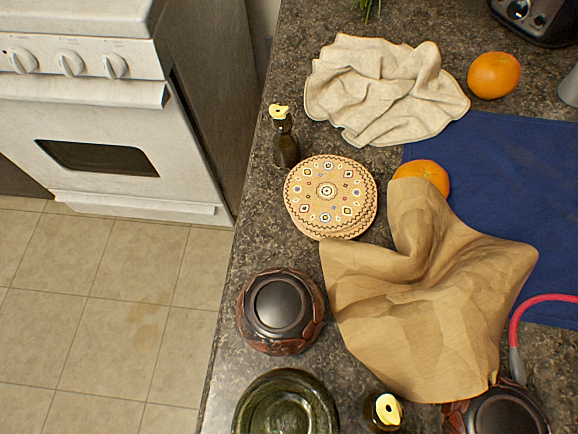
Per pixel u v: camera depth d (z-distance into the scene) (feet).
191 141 3.023
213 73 3.286
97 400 4.035
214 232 4.801
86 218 4.964
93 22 2.116
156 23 2.228
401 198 1.363
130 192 4.006
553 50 1.846
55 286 4.590
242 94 4.333
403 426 1.203
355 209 1.422
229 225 4.494
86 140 3.196
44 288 4.585
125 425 3.924
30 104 2.840
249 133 4.862
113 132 3.041
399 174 1.420
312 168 1.505
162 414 3.952
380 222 1.502
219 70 3.440
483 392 1.071
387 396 0.957
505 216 1.485
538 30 1.757
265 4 4.198
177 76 2.631
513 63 1.604
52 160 3.581
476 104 1.727
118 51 2.274
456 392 1.080
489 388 1.076
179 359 4.175
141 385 4.079
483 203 1.513
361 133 1.656
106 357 4.217
